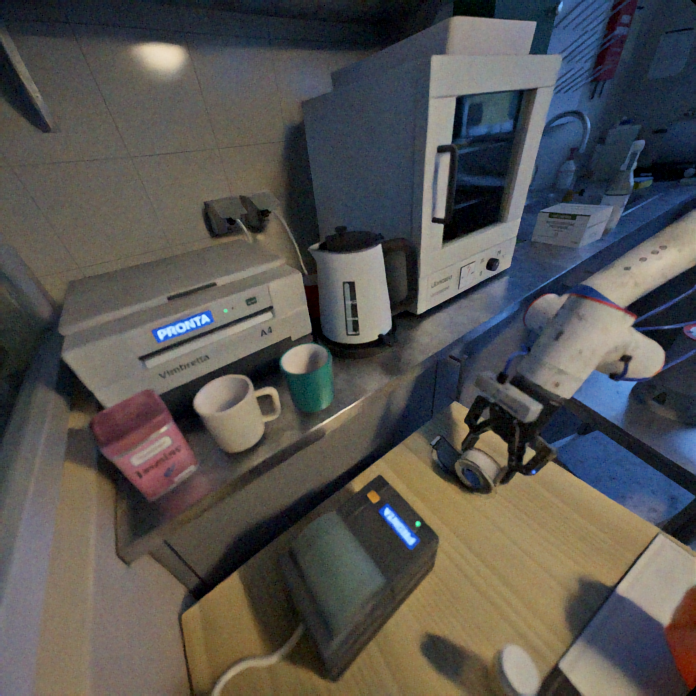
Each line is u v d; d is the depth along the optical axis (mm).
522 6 952
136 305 448
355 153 646
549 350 428
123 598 329
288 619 413
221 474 417
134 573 372
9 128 565
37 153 594
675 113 1773
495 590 415
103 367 407
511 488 524
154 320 426
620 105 1899
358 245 508
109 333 407
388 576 357
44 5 534
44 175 610
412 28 802
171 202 744
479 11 926
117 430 351
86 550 317
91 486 379
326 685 362
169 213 751
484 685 351
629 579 413
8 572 268
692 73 1675
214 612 428
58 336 645
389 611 375
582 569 426
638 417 786
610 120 1907
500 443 599
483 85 528
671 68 1723
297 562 373
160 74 647
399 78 499
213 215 767
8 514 313
